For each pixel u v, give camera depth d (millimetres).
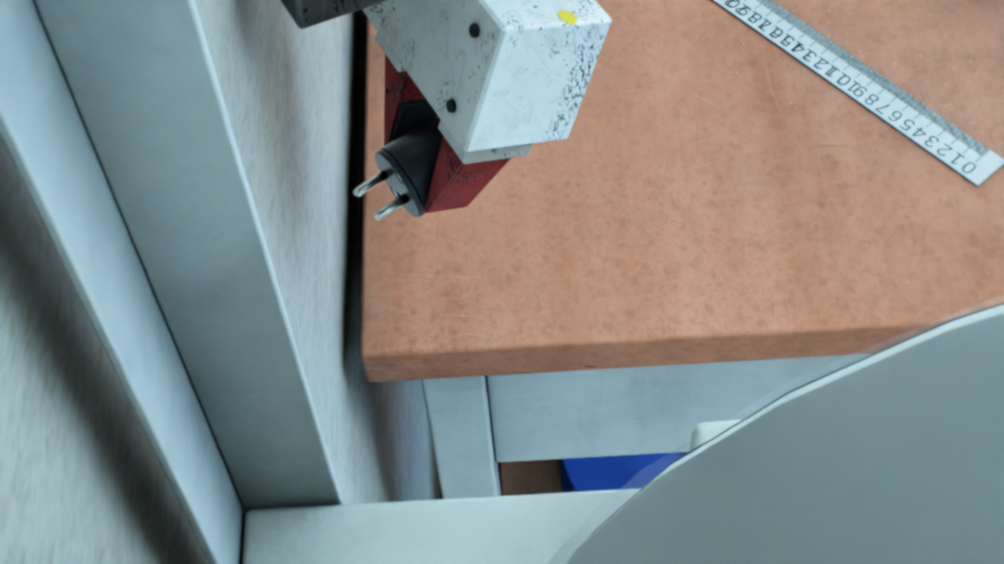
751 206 938
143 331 379
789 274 907
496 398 988
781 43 1013
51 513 355
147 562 438
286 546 480
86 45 317
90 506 386
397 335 895
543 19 638
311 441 457
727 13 1033
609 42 1022
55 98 318
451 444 1019
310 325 785
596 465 1469
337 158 937
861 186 942
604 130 978
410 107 748
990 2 1028
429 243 933
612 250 923
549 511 483
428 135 738
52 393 361
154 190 357
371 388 1054
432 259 926
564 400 993
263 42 690
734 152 963
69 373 376
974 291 894
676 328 889
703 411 1012
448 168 711
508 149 683
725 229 928
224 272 384
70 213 324
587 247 925
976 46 1005
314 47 861
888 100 980
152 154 346
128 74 324
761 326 887
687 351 897
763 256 915
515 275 916
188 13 310
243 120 630
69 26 312
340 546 479
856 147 961
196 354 415
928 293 895
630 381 977
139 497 434
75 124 331
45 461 353
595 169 960
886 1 1033
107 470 403
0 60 286
